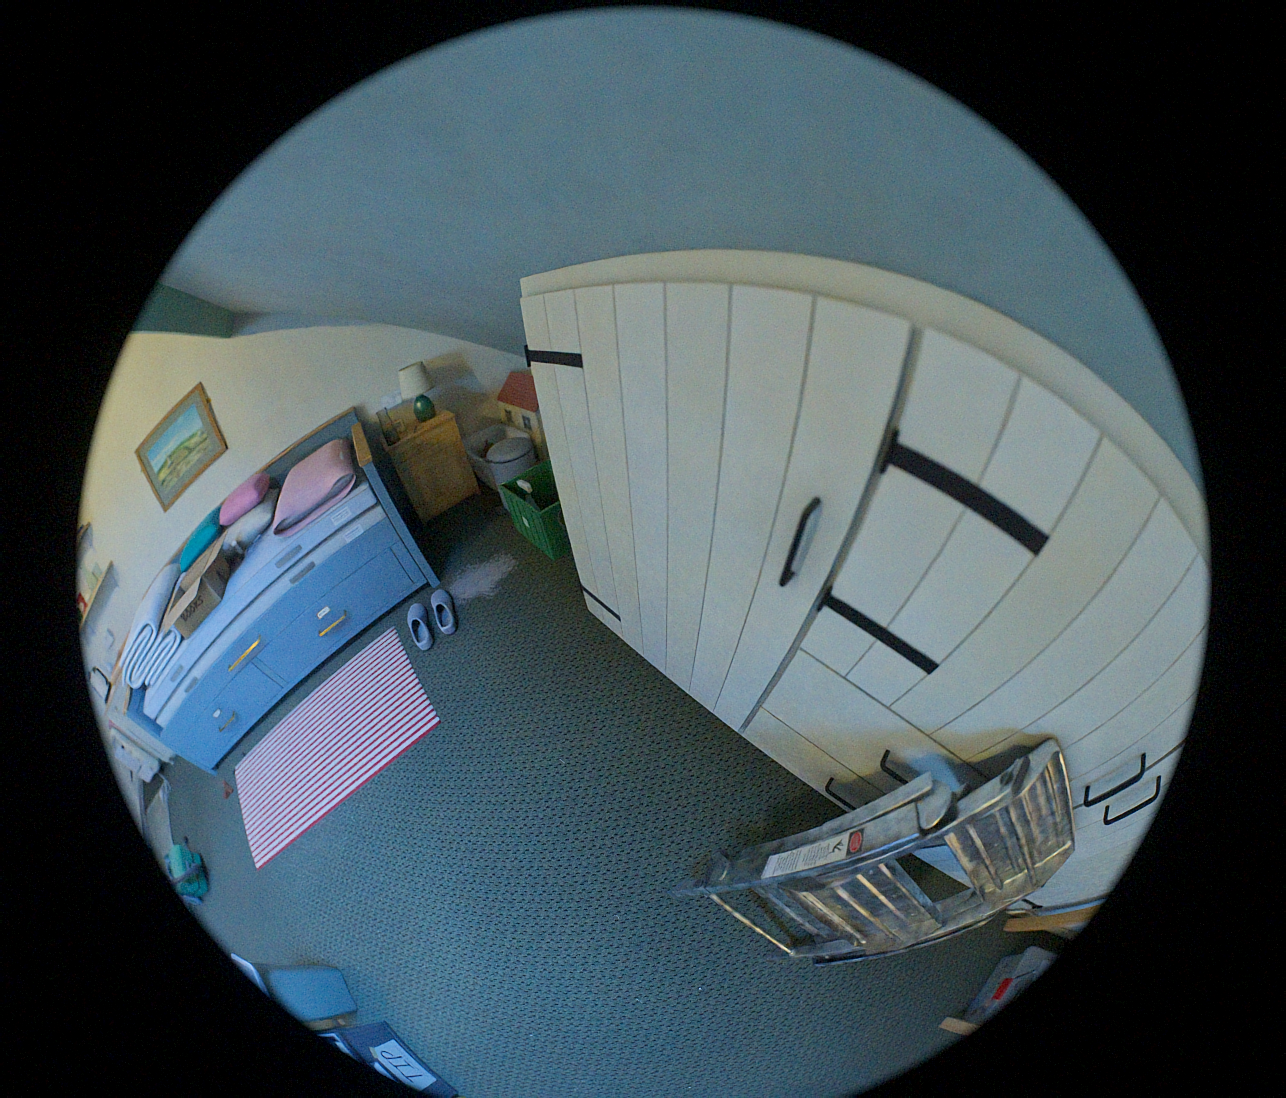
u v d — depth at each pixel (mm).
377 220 226
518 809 845
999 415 170
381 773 869
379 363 1355
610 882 697
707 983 449
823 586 471
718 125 90
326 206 134
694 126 97
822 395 302
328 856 586
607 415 576
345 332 1089
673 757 961
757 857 491
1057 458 136
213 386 577
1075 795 147
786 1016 310
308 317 862
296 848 551
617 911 633
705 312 331
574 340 512
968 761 346
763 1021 312
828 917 408
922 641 353
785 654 591
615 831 807
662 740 1001
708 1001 400
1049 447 139
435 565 1588
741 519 496
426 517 1842
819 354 275
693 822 817
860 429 292
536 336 574
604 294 406
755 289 273
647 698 1103
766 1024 301
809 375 298
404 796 826
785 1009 332
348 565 1085
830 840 400
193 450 609
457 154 126
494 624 1330
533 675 1172
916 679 385
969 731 331
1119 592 102
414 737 979
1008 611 237
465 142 109
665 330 387
